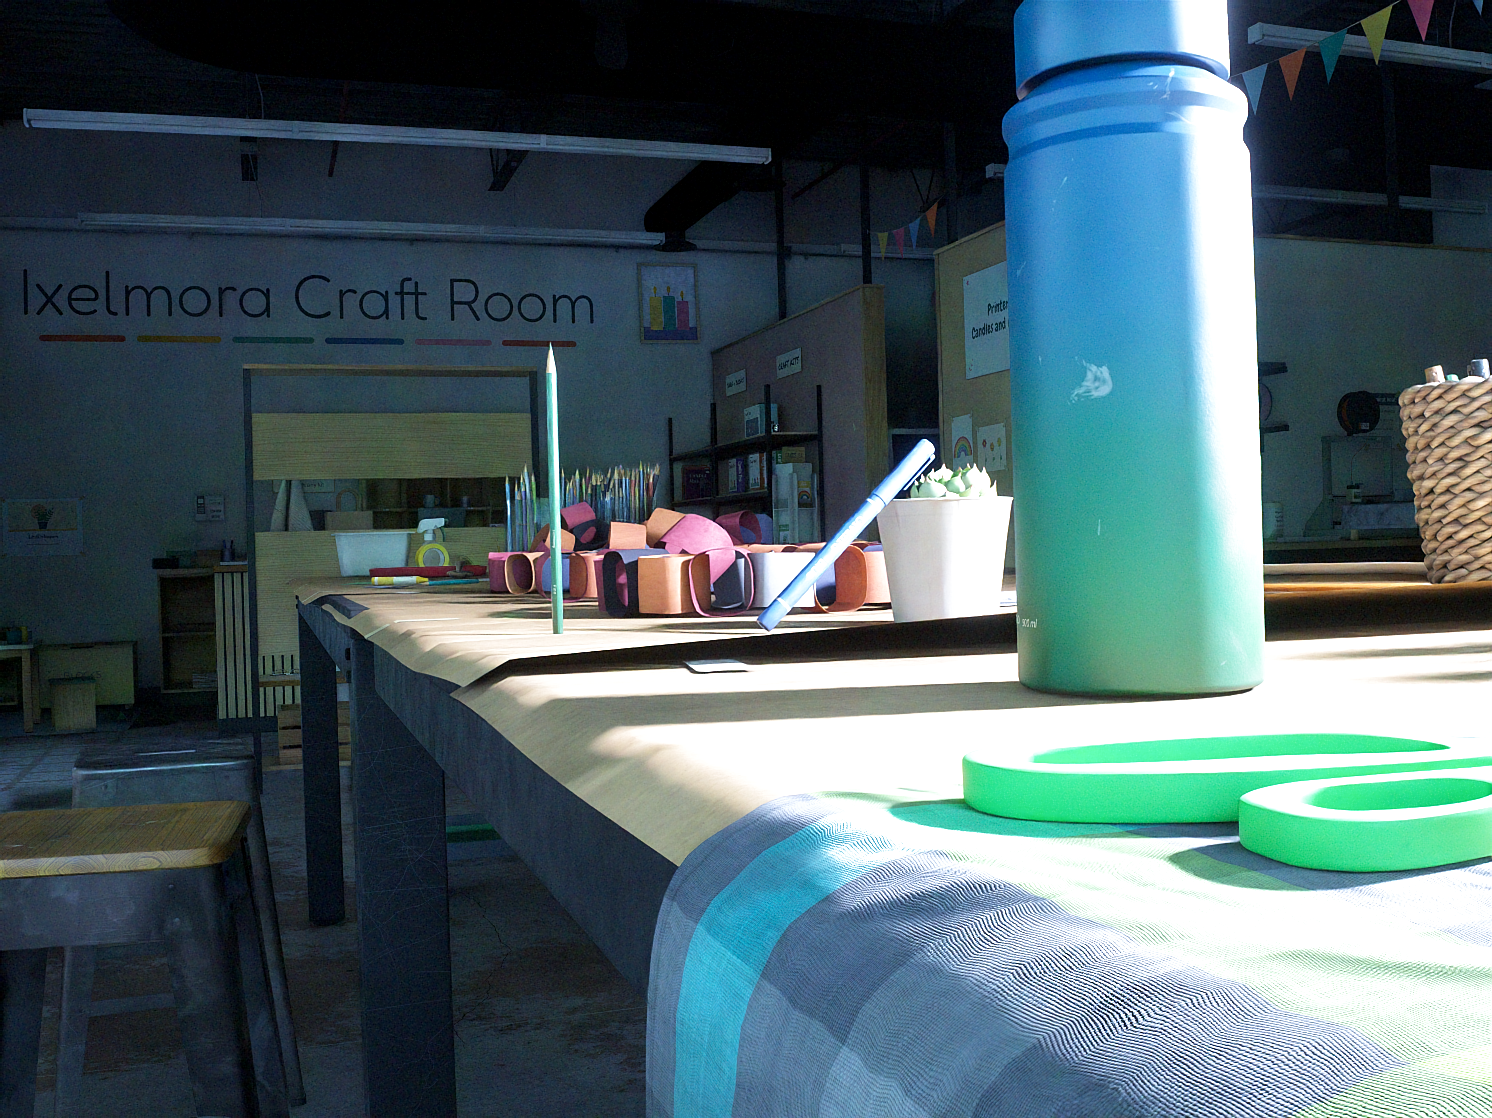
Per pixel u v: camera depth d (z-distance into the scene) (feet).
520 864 14.522
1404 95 24.918
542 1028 9.480
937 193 38.503
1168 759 0.984
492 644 2.814
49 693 30.043
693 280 36.006
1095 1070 0.524
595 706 1.667
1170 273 1.557
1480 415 3.219
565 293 35.011
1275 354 23.344
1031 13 1.650
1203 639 1.562
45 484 31.305
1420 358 24.309
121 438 31.811
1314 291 23.605
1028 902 0.701
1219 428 1.571
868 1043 0.651
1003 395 22.166
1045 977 0.612
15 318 31.117
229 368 32.548
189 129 21.911
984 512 2.999
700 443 36.071
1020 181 1.651
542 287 34.833
